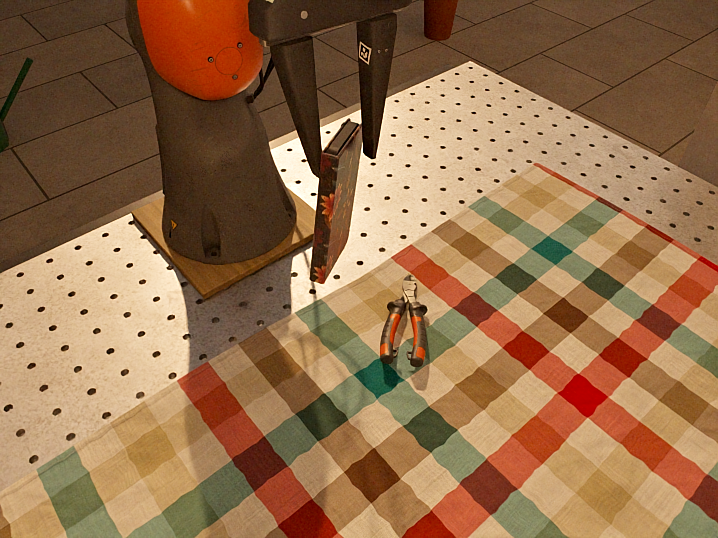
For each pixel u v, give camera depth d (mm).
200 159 898
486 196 1155
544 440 800
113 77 3236
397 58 3406
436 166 1222
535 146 1275
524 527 720
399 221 1104
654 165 1233
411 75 3271
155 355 903
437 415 825
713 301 974
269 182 988
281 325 932
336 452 786
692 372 877
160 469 767
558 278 1007
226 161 904
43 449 785
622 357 895
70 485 750
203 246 991
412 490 751
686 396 848
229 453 784
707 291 989
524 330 929
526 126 1328
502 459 781
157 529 714
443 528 719
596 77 3283
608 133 1313
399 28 3677
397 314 920
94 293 976
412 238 1073
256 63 784
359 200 1145
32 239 2348
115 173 2645
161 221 1077
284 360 887
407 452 787
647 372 877
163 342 909
